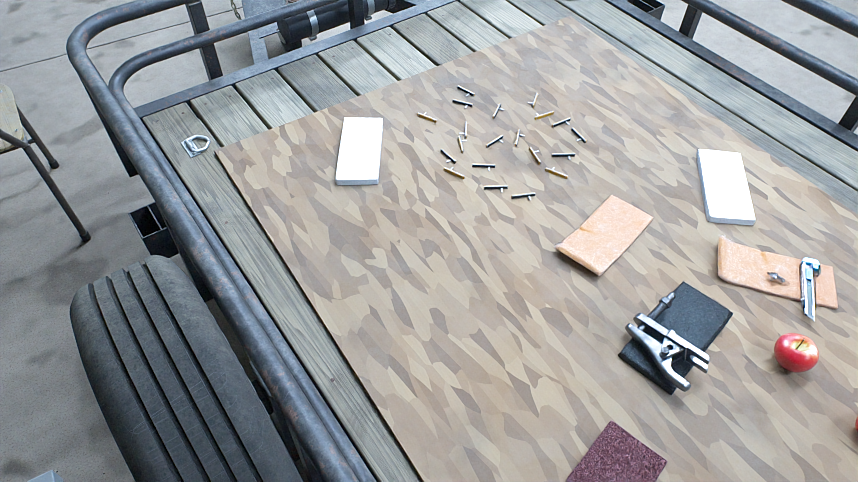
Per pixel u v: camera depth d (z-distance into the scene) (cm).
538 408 122.0
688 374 127.0
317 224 151.3
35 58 271.5
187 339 84.7
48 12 294.1
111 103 140.3
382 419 121.6
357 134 169.2
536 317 135.2
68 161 231.9
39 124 244.7
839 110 254.6
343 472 89.2
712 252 147.0
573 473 113.5
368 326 133.3
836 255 146.8
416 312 135.7
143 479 78.3
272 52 276.8
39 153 234.4
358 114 177.5
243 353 182.3
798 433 119.6
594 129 174.3
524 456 116.0
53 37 281.6
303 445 92.8
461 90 184.6
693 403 123.1
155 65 269.7
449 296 138.4
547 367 127.6
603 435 118.2
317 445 91.6
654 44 202.6
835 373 127.6
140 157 129.4
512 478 113.5
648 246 148.0
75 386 175.5
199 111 179.5
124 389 80.4
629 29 208.0
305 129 173.2
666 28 208.4
